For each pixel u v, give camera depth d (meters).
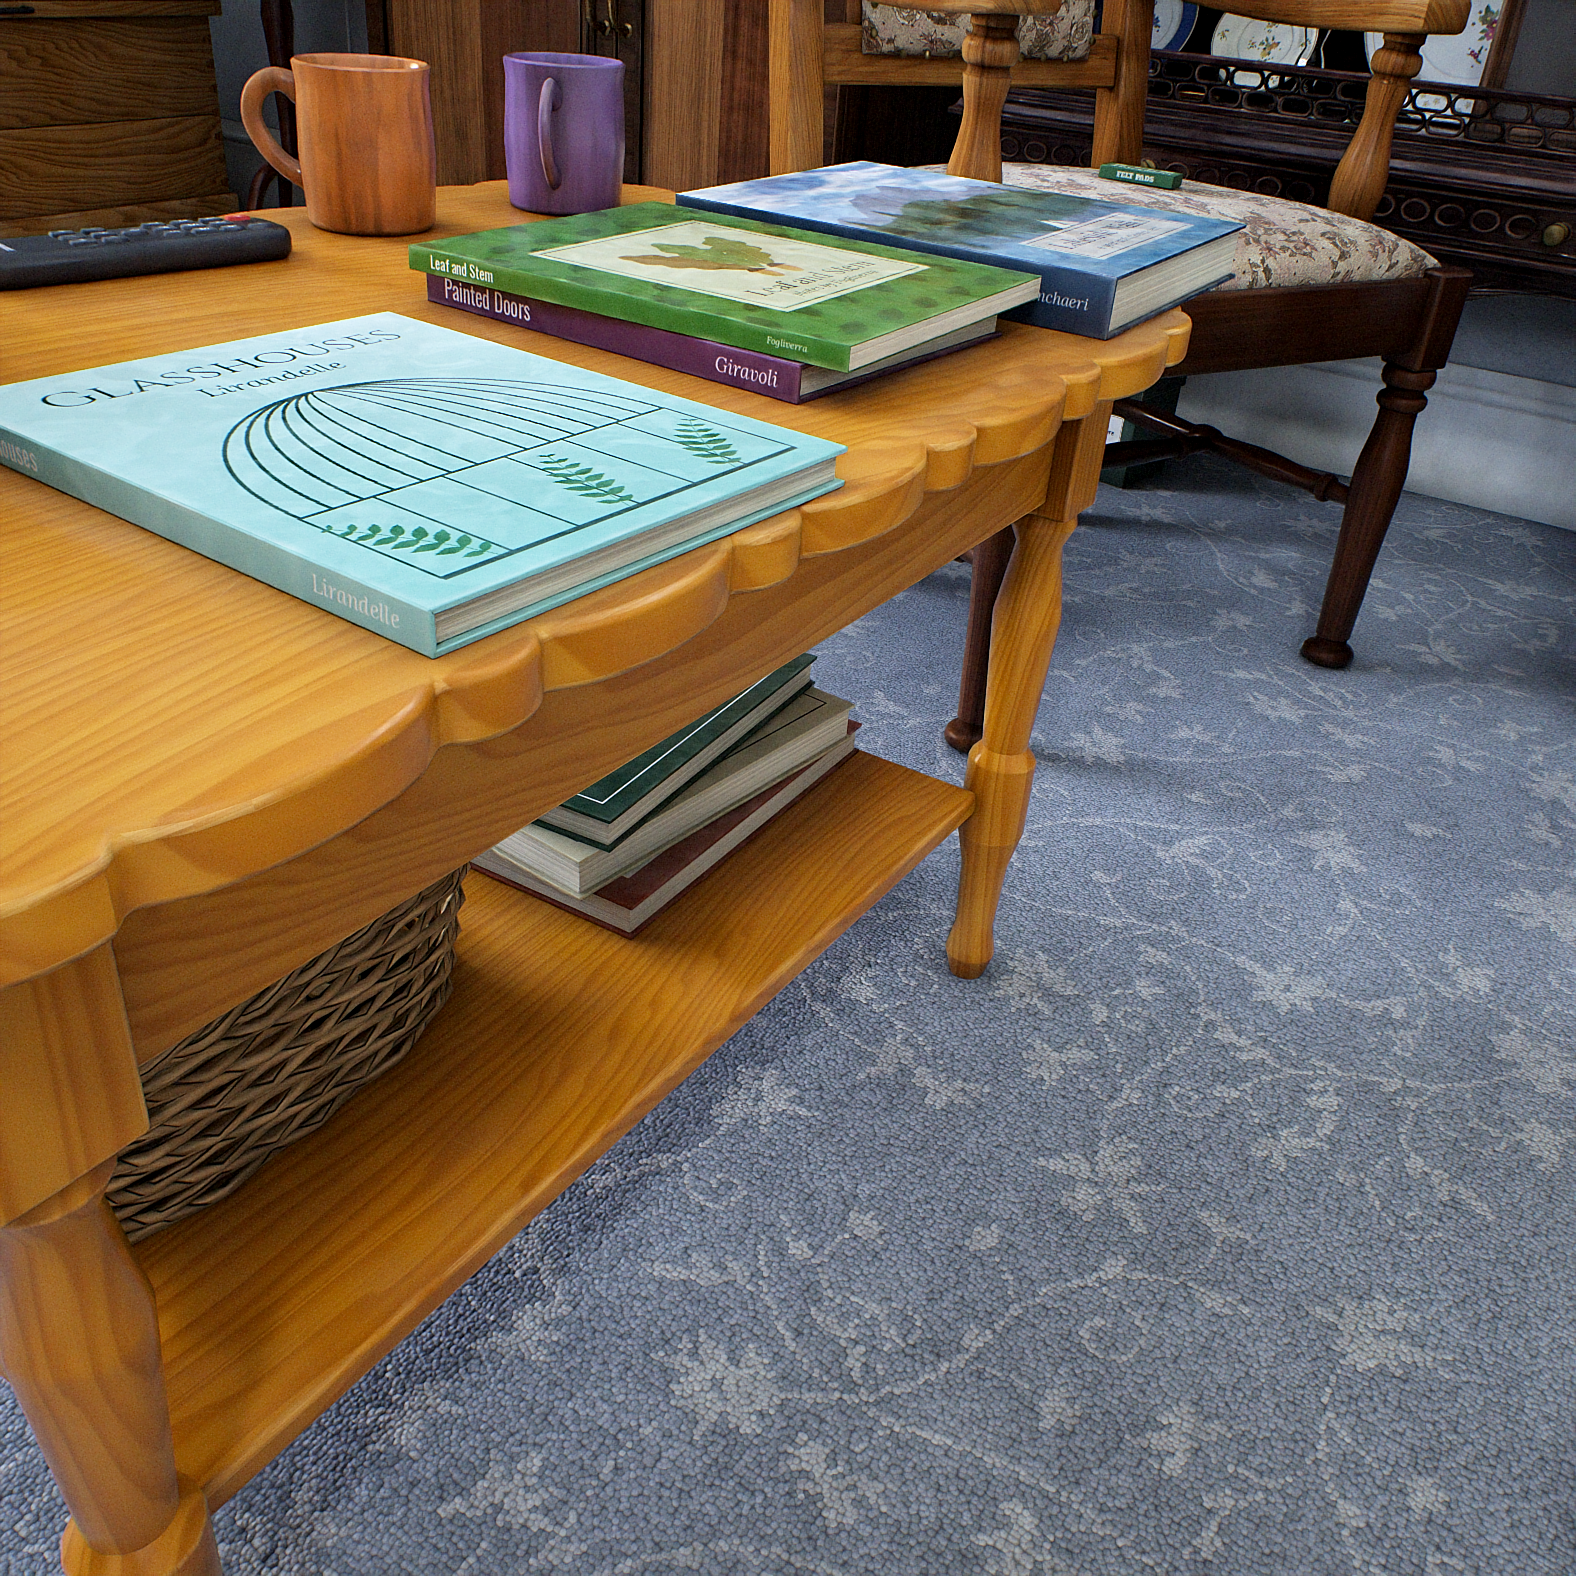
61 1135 0.390
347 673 0.402
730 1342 0.815
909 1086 1.004
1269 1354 0.834
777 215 0.864
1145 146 1.855
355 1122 0.710
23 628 0.412
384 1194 0.673
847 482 0.566
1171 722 1.497
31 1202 0.389
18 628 0.412
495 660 0.415
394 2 2.339
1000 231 0.863
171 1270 0.628
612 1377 0.791
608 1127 0.721
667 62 2.113
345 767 0.367
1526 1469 0.782
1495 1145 0.995
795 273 0.743
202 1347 0.597
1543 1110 1.029
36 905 0.311
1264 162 1.786
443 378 0.592
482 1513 0.720
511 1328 0.813
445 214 0.962
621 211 0.854
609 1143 0.725
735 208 0.878
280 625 0.425
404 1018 0.733
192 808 0.340
